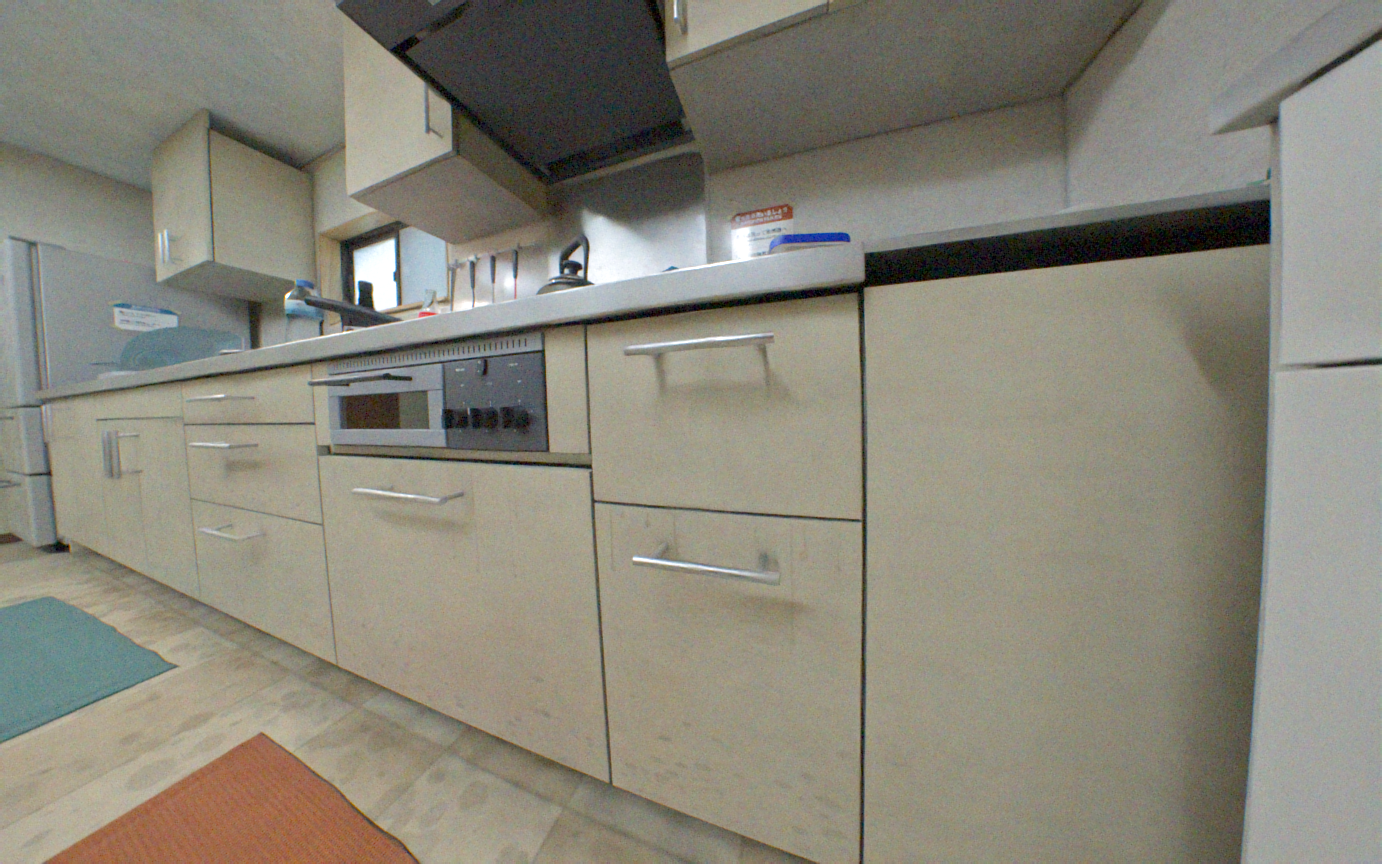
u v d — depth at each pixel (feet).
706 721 1.150
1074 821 0.824
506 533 1.413
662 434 1.157
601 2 2.020
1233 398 0.706
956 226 2.559
